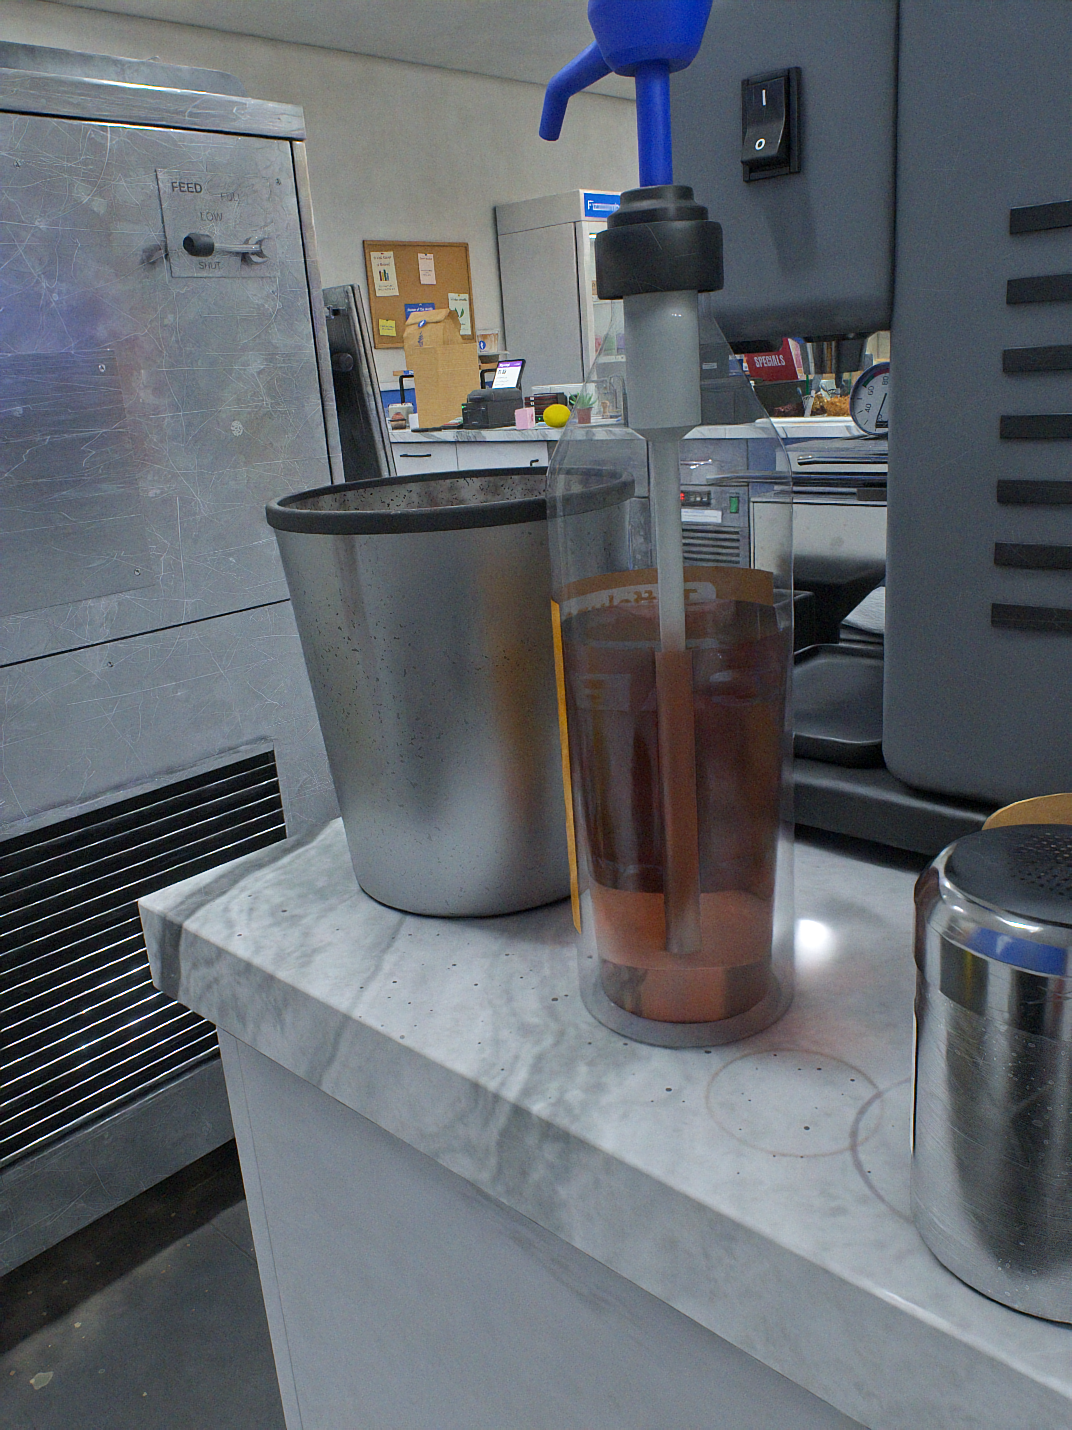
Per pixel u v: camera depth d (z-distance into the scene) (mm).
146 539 1345
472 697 423
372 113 5636
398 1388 485
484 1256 410
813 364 525
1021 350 384
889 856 489
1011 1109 244
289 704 1532
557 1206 346
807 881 472
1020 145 369
